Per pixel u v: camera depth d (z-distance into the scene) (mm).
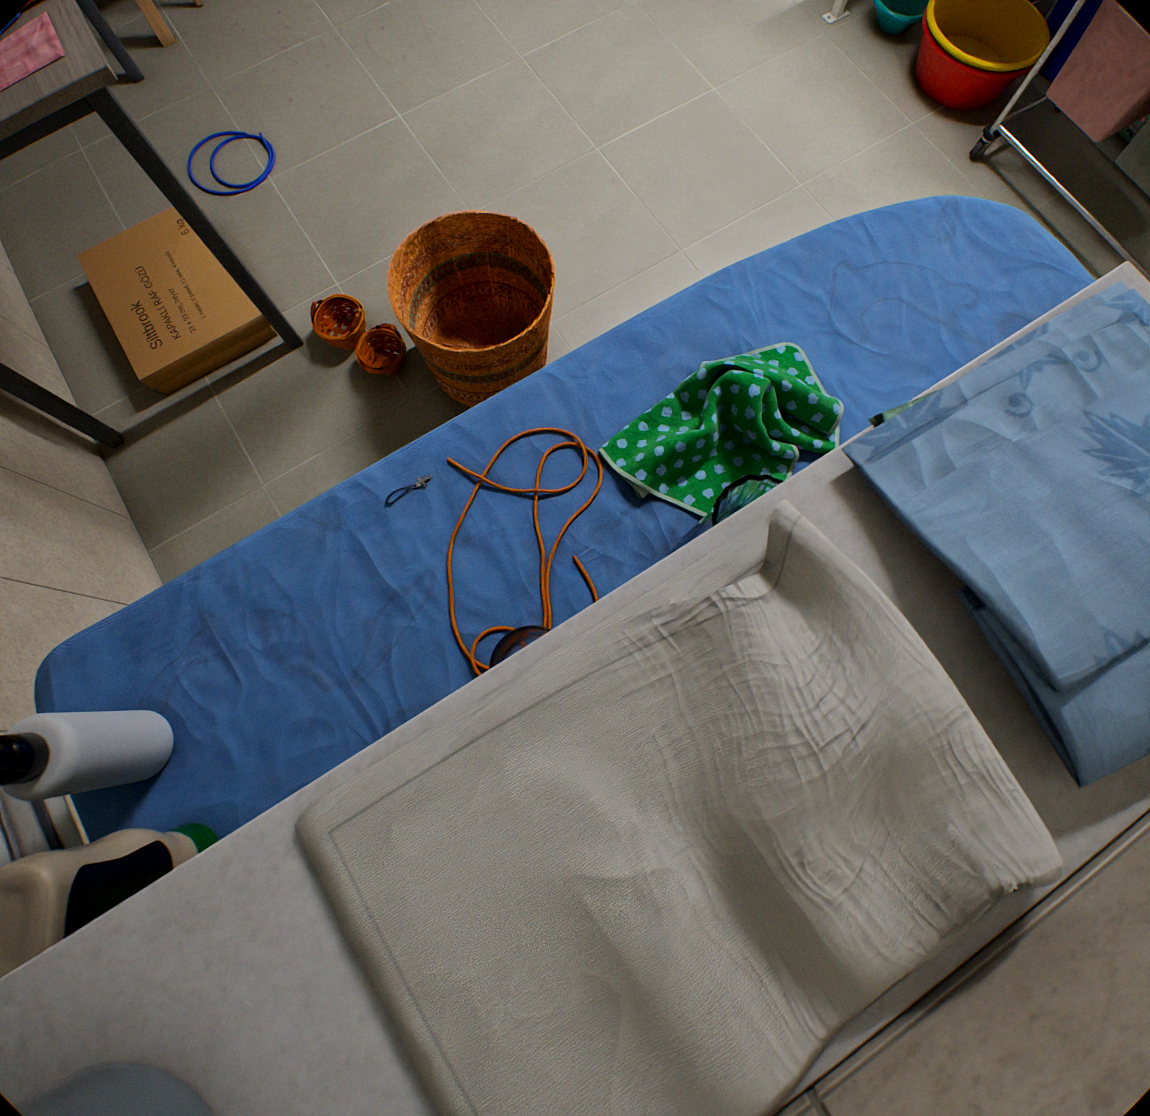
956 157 1816
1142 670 245
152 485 1576
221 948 251
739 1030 228
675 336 656
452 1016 240
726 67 1900
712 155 1818
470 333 1668
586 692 271
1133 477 270
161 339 1564
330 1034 244
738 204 1776
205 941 252
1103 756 246
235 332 1581
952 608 284
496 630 583
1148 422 283
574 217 1766
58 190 1801
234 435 1608
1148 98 1444
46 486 1295
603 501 613
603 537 604
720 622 255
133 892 432
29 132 951
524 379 648
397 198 1785
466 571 596
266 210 1777
